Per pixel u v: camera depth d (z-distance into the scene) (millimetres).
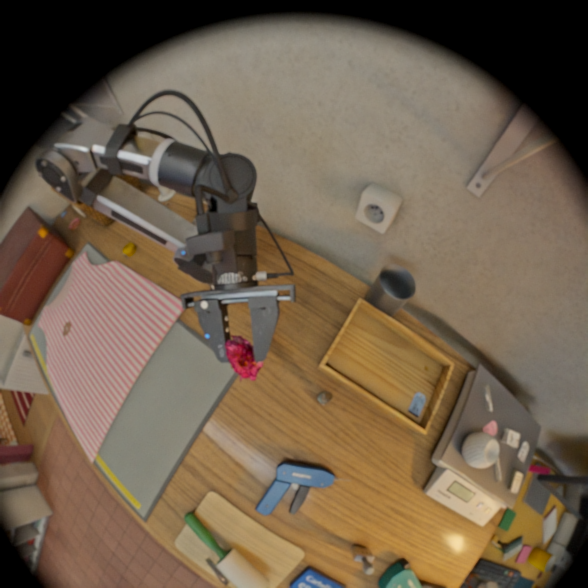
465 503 342
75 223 547
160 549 1042
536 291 229
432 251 337
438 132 160
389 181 272
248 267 228
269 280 480
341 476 392
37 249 377
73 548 948
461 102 111
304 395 426
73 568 888
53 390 412
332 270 487
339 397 425
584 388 239
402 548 352
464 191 207
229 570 291
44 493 1040
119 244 519
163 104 274
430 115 147
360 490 385
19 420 1174
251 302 242
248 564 316
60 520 1000
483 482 329
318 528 367
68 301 470
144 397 417
